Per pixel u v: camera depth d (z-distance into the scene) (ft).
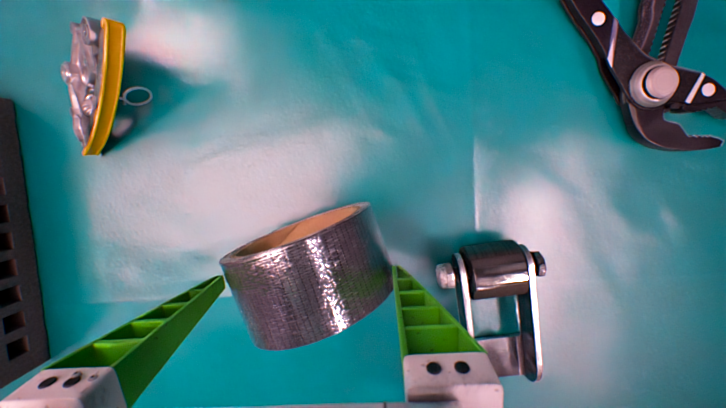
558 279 0.758
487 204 0.744
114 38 0.569
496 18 0.693
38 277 0.819
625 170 0.720
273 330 0.482
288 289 0.464
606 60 0.652
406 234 0.762
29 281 0.797
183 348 0.827
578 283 0.756
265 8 0.714
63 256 0.812
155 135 0.762
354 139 0.740
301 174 0.756
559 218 0.740
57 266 0.816
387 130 0.734
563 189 0.731
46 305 0.831
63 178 0.786
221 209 0.776
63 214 0.798
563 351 0.779
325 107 0.734
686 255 0.736
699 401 0.778
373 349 0.802
